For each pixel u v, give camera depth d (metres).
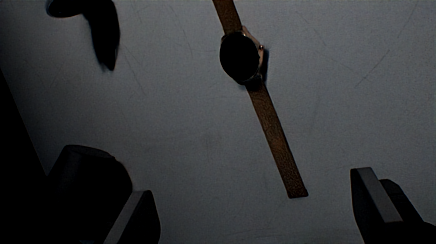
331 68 0.299
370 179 0.135
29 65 0.562
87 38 0.464
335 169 0.322
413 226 0.105
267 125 0.348
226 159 0.390
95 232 0.449
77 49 0.482
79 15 0.460
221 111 0.376
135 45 0.419
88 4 0.428
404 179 0.291
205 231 0.442
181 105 0.405
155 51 0.404
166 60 0.399
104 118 0.492
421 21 0.254
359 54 0.283
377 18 0.269
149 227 0.153
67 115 0.541
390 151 0.291
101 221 0.455
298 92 0.321
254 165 0.372
